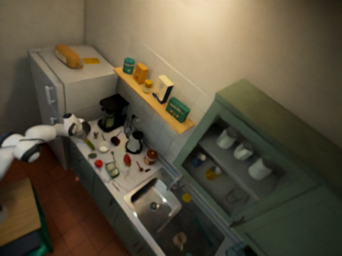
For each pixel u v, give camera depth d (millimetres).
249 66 1052
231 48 1083
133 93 1879
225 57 1125
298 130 880
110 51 1898
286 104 994
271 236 998
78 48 1913
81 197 2300
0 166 960
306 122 962
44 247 1769
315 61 852
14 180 2192
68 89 1573
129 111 2050
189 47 1267
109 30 1787
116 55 1853
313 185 757
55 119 1747
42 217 1919
